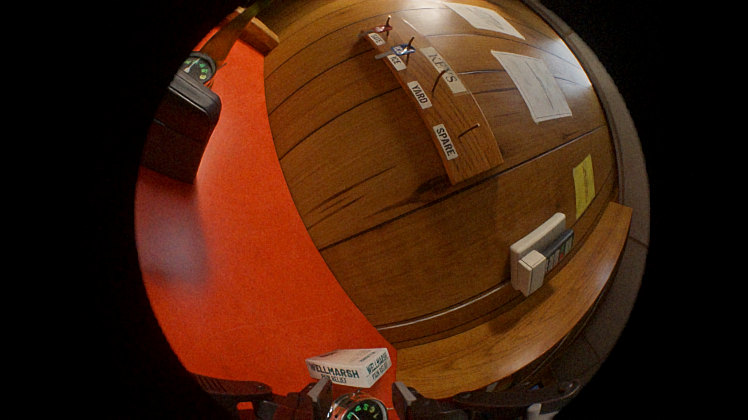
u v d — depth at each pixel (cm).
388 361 12.7
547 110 14.5
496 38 11.1
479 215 21.4
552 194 19.1
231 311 6.1
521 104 15.9
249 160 14.2
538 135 16.9
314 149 20.8
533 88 13.8
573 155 15.8
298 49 14.9
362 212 22.6
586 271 13.8
